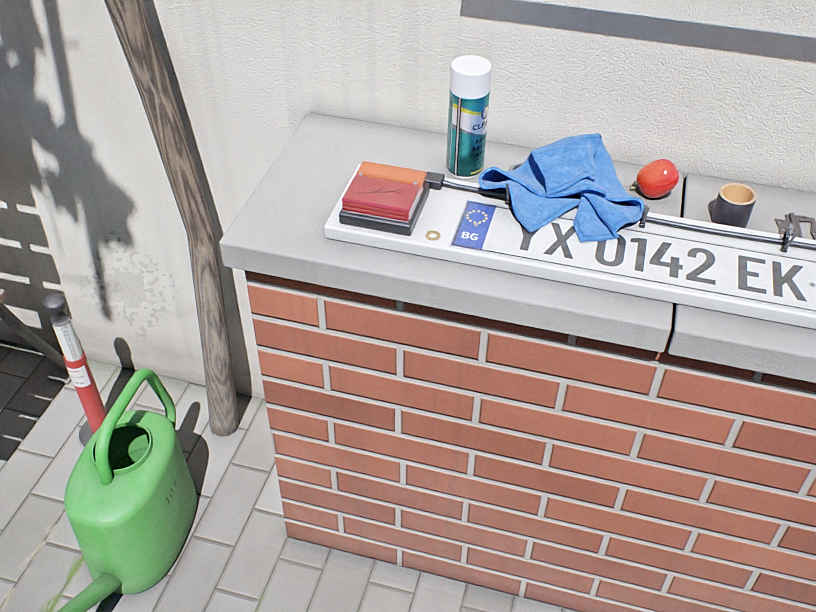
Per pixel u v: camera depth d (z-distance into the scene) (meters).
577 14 1.296
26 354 2.264
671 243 1.247
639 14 1.271
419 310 1.304
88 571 1.819
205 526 1.900
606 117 1.396
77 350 1.874
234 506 1.938
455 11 1.344
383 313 1.329
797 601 1.540
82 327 2.165
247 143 1.630
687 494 1.424
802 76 1.268
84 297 2.080
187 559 1.842
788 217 1.331
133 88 1.615
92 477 1.668
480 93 1.295
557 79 1.374
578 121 1.414
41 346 2.079
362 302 1.325
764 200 1.367
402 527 1.727
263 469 2.011
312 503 1.758
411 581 1.811
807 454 1.288
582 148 1.315
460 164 1.379
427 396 1.434
